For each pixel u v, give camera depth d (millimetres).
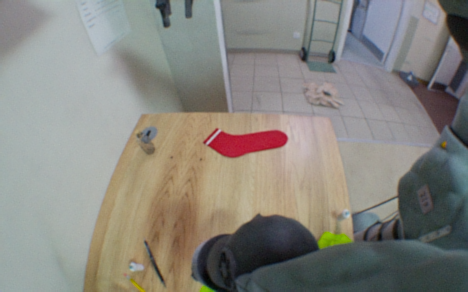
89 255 340
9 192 129
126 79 554
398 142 1365
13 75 124
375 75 2091
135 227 406
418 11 1155
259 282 73
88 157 406
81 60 331
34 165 215
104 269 323
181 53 800
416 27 1383
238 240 110
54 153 281
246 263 94
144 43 618
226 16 2016
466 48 82
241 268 94
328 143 533
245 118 615
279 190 456
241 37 2267
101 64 415
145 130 613
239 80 2013
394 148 1331
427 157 273
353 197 1123
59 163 297
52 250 219
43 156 244
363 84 1934
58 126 291
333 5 1653
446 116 1565
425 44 1513
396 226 442
